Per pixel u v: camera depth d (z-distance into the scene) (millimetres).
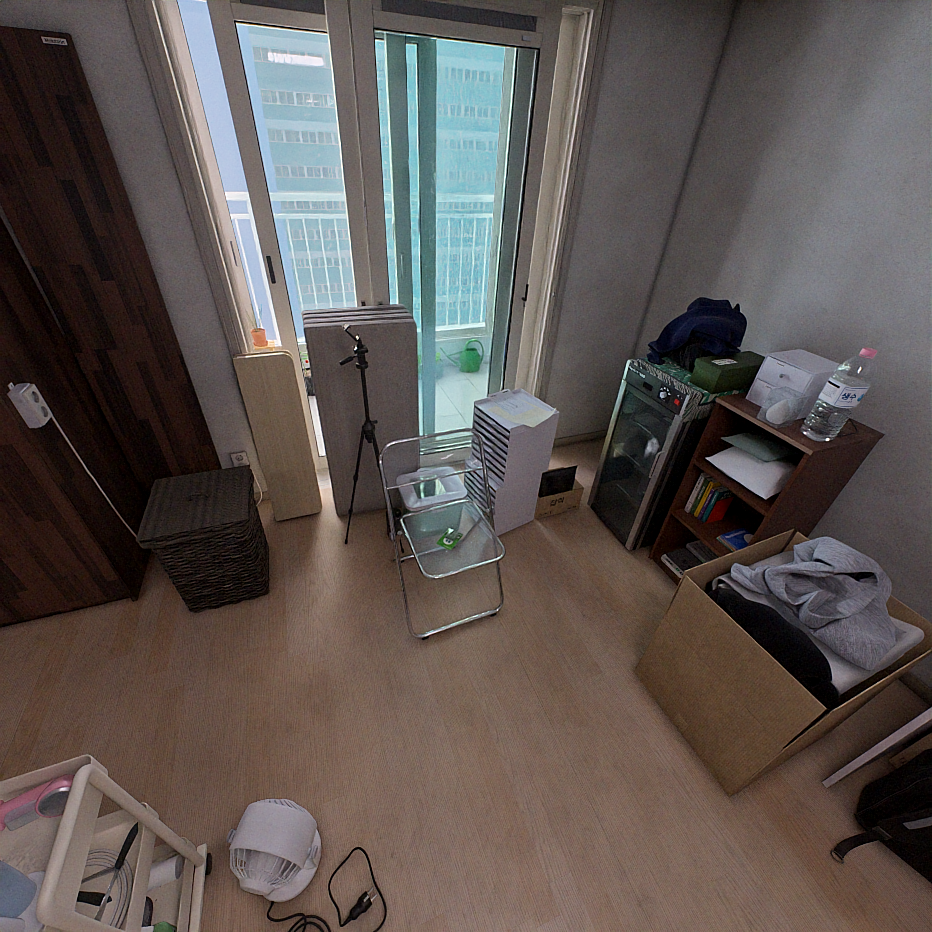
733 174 2092
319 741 1545
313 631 1892
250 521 1759
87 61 1407
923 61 1446
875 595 1233
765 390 1662
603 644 1891
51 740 1522
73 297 1689
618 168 2184
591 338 2729
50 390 1626
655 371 1949
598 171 2158
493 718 1628
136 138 1543
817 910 1245
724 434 1876
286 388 2113
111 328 1782
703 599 1366
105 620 1902
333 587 2083
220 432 2252
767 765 1295
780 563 1532
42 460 1505
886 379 1679
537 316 2652
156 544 1642
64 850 715
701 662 1444
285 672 1742
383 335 1940
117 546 1899
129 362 1867
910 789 1255
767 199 1968
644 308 2738
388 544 2321
